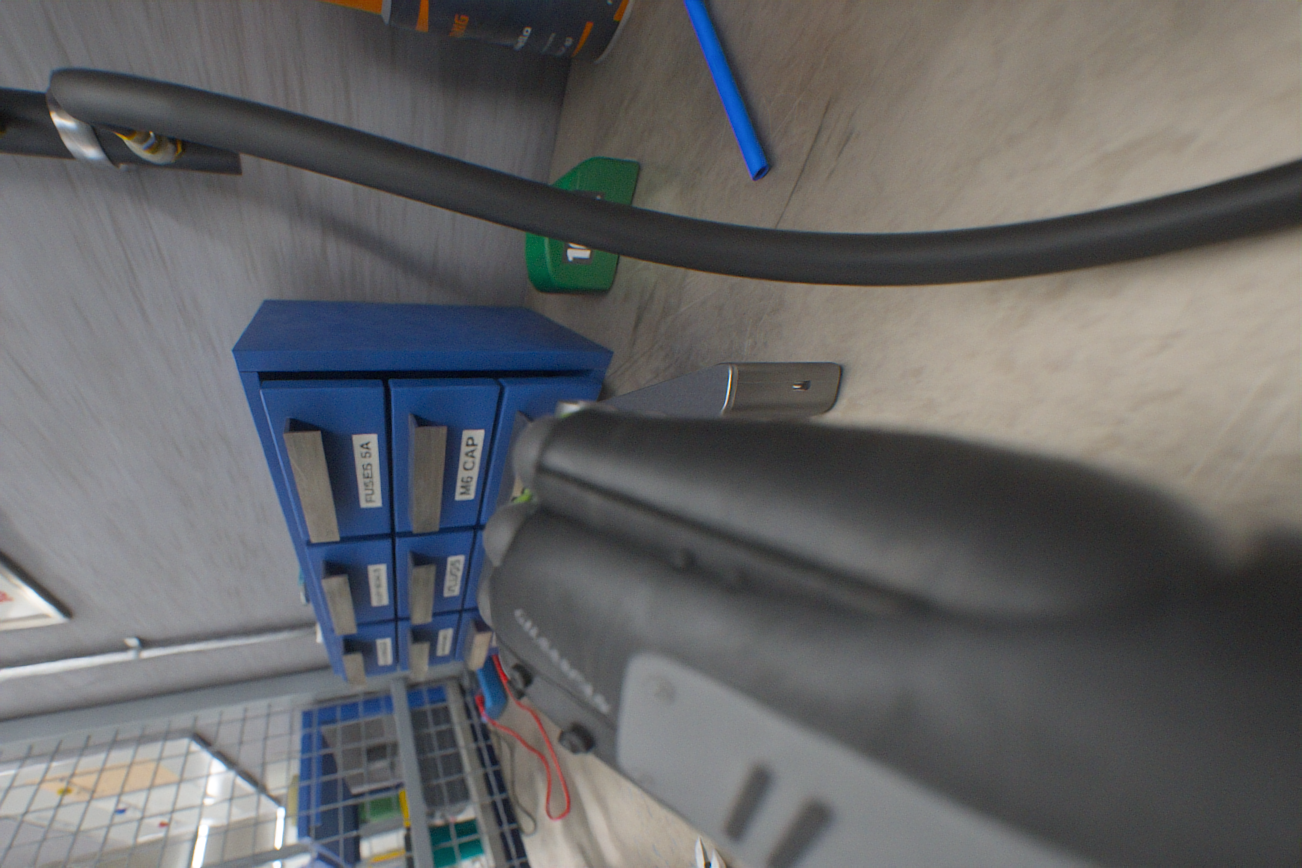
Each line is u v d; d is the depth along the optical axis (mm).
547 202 114
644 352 237
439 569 366
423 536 329
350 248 326
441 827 779
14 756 823
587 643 61
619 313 254
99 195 274
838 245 103
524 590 72
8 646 580
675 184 203
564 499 62
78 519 453
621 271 248
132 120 121
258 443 434
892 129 124
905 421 129
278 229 307
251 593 612
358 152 112
